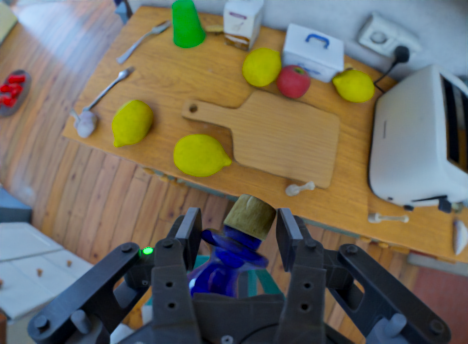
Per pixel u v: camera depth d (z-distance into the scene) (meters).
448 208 0.244
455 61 0.301
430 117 0.250
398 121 0.332
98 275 0.068
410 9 0.264
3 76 1.412
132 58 0.448
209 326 0.053
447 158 0.227
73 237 1.204
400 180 0.310
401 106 0.328
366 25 0.343
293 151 0.405
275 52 0.390
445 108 0.242
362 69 0.462
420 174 0.263
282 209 0.126
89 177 1.273
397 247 1.017
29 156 1.283
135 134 0.364
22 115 1.339
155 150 0.412
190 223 0.111
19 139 1.303
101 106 0.426
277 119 0.414
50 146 1.300
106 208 1.245
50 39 1.479
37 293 0.581
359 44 0.418
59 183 1.259
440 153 0.229
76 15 1.530
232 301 0.063
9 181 1.244
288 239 0.099
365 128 0.434
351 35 0.403
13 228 0.934
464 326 1.110
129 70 0.436
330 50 0.388
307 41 0.386
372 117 0.439
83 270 0.963
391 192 0.347
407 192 0.311
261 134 0.408
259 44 0.461
